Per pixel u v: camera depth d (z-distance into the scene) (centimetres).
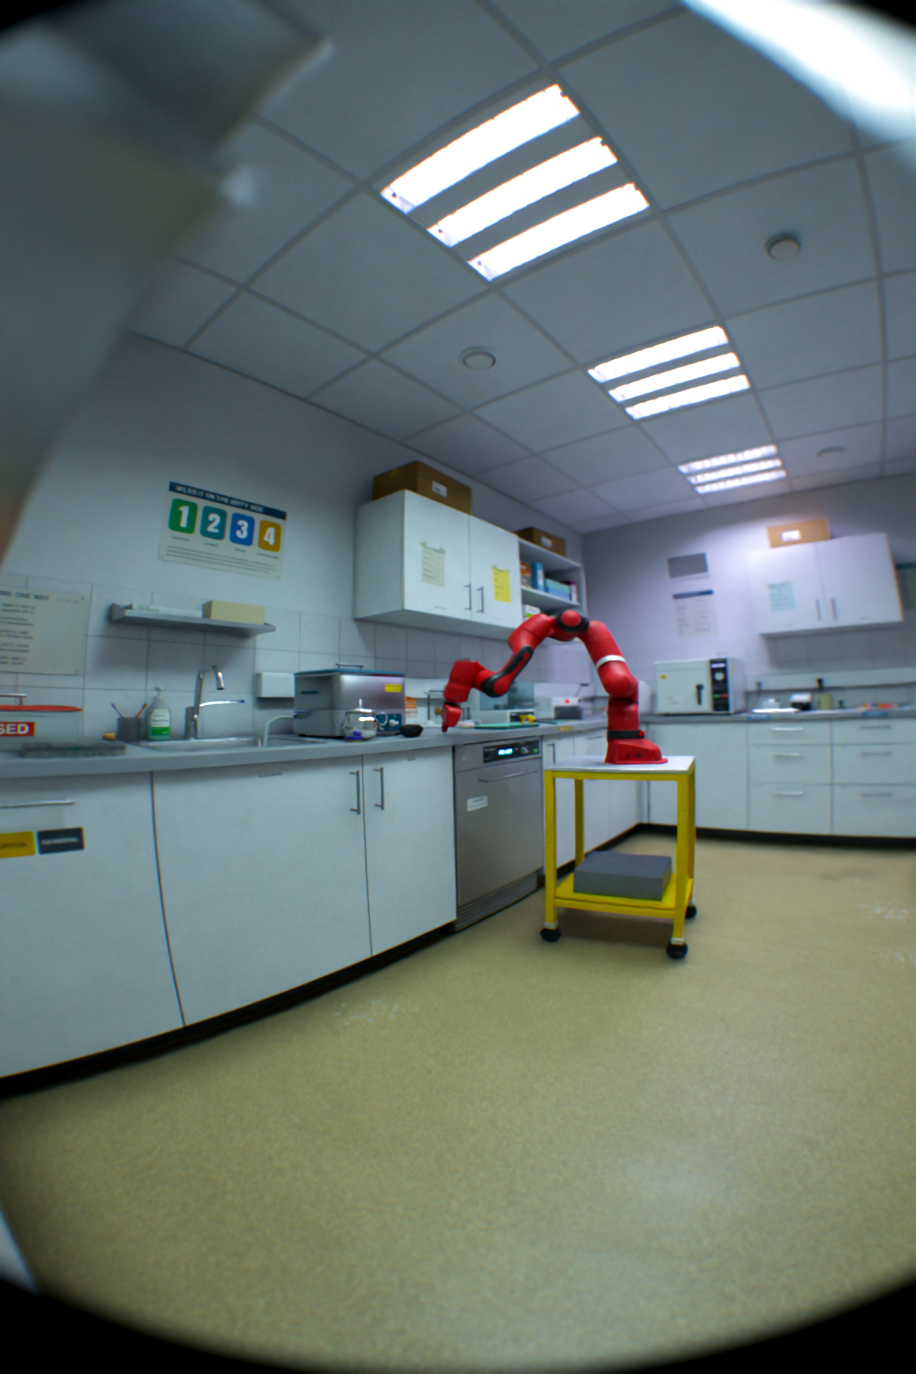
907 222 90.2
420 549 216.8
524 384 206.9
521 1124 73.0
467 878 176.1
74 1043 73.4
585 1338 22.2
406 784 159.6
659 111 71.7
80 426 140.4
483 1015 117.2
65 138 8.9
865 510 284.0
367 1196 52.8
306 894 126.2
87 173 10.8
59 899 81.2
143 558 157.9
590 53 56.6
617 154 87.4
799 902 174.1
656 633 372.9
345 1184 55.4
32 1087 65.9
